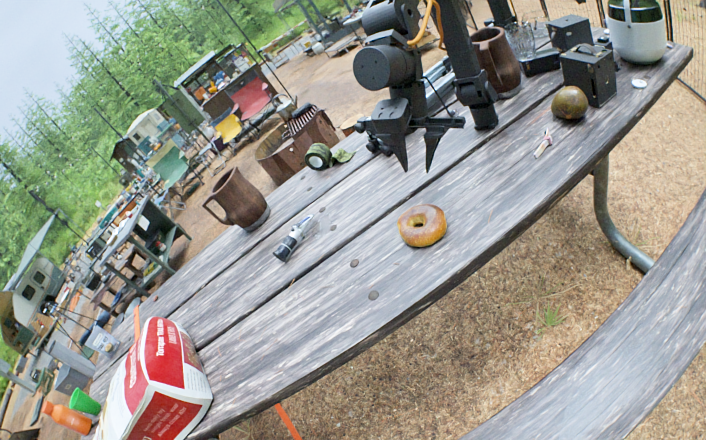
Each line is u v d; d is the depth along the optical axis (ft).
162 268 8.898
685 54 1.325
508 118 2.143
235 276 2.765
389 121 1.267
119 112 68.466
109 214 15.186
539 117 1.954
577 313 3.058
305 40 50.070
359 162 2.885
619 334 1.604
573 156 1.576
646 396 1.238
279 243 2.713
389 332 1.679
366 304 1.778
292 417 4.296
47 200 53.798
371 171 2.673
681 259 1.514
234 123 16.371
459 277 1.618
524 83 2.327
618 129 1.465
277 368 1.810
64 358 8.279
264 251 2.764
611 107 1.590
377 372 4.119
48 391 11.835
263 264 2.636
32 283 20.746
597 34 2.207
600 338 1.684
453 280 1.615
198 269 3.321
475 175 1.959
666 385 1.175
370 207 2.346
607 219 3.082
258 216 3.051
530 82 2.288
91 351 10.821
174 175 16.456
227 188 2.805
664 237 2.734
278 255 2.478
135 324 3.421
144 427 1.595
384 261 1.921
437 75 2.735
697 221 1.525
